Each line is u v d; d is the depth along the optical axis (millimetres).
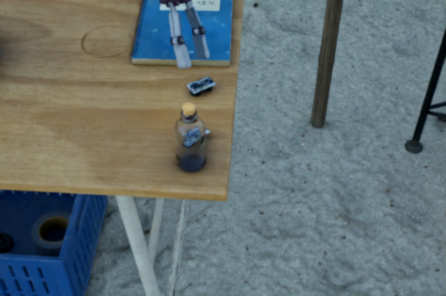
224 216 1723
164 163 864
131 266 1623
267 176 1815
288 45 2205
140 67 997
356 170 1825
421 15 2308
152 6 1085
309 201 1753
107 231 1693
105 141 893
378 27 2265
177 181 843
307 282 1585
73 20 1080
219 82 971
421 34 2235
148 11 1076
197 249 1654
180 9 1078
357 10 2333
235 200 1759
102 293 1572
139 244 1033
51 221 1654
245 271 1609
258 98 2030
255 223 1707
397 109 1988
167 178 846
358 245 1656
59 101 948
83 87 968
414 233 1678
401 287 1572
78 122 918
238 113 1986
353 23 2282
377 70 2111
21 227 1686
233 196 1768
